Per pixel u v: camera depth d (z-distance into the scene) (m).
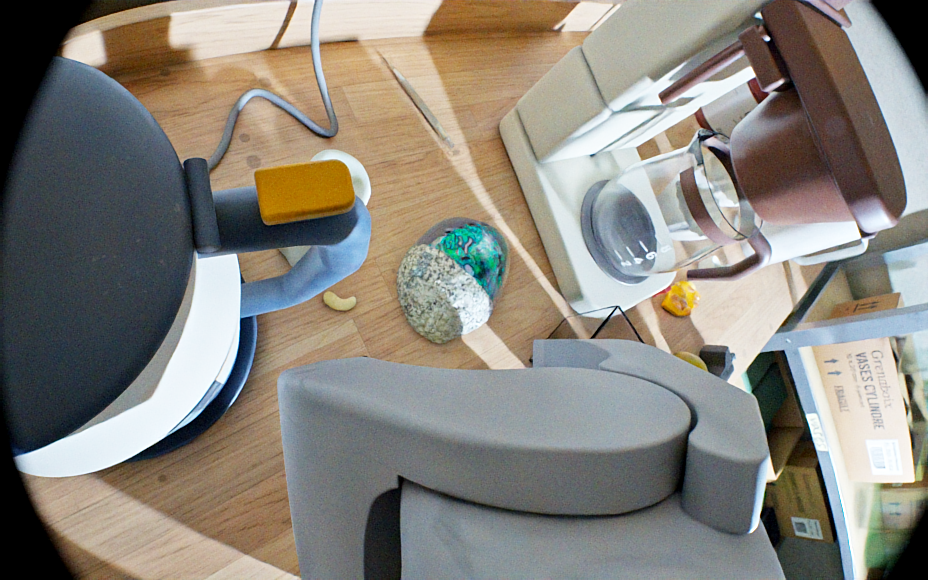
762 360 1.125
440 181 0.436
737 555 0.053
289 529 0.309
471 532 0.059
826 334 0.747
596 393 0.083
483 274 0.394
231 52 0.347
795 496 1.208
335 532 0.089
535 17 0.521
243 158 0.342
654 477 0.062
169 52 0.308
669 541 0.056
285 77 0.373
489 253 0.406
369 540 0.083
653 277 0.524
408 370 0.099
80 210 0.099
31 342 0.089
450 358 0.404
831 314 0.917
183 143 0.320
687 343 0.593
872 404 0.765
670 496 0.067
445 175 0.441
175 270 0.113
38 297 0.091
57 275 0.094
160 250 0.111
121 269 0.104
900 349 0.823
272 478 0.311
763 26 0.252
